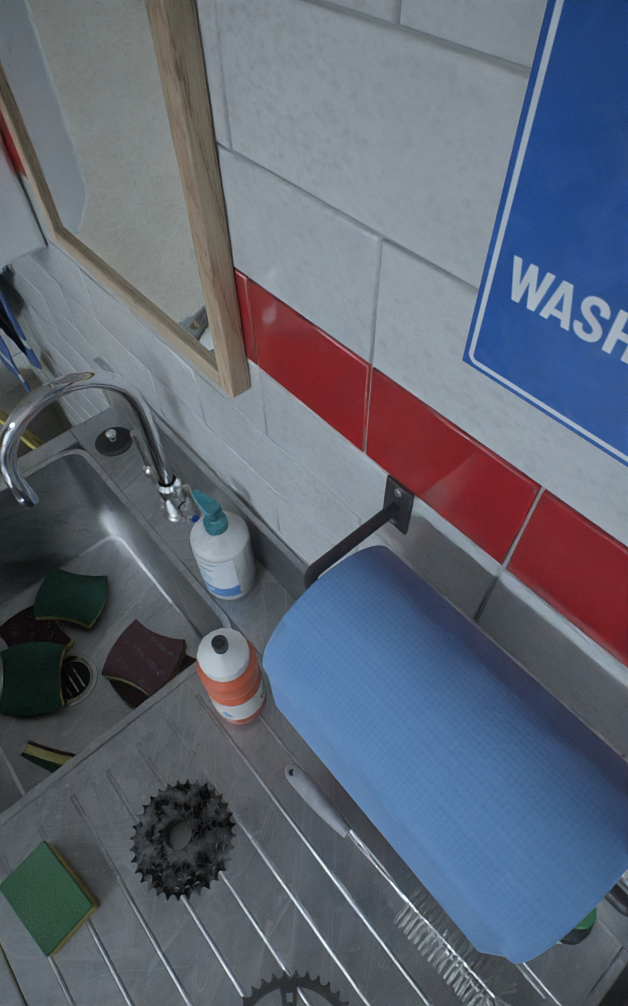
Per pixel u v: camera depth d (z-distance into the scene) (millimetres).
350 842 741
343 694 397
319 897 709
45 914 685
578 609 414
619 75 215
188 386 801
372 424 489
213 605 932
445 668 385
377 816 451
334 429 550
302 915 700
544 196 263
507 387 344
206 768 796
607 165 235
